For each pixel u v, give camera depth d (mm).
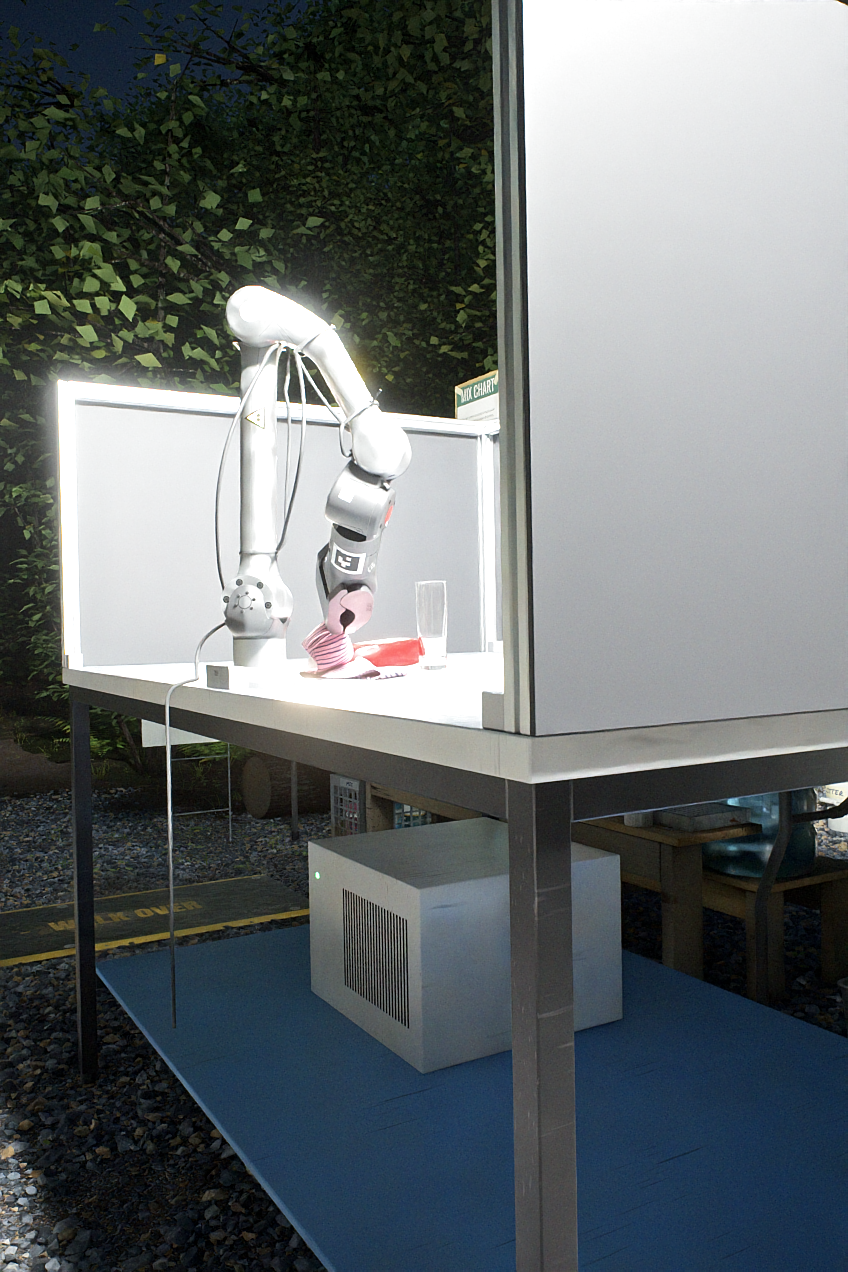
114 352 6149
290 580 2271
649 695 713
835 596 812
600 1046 1602
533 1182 695
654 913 3070
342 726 914
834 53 808
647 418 711
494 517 2509
